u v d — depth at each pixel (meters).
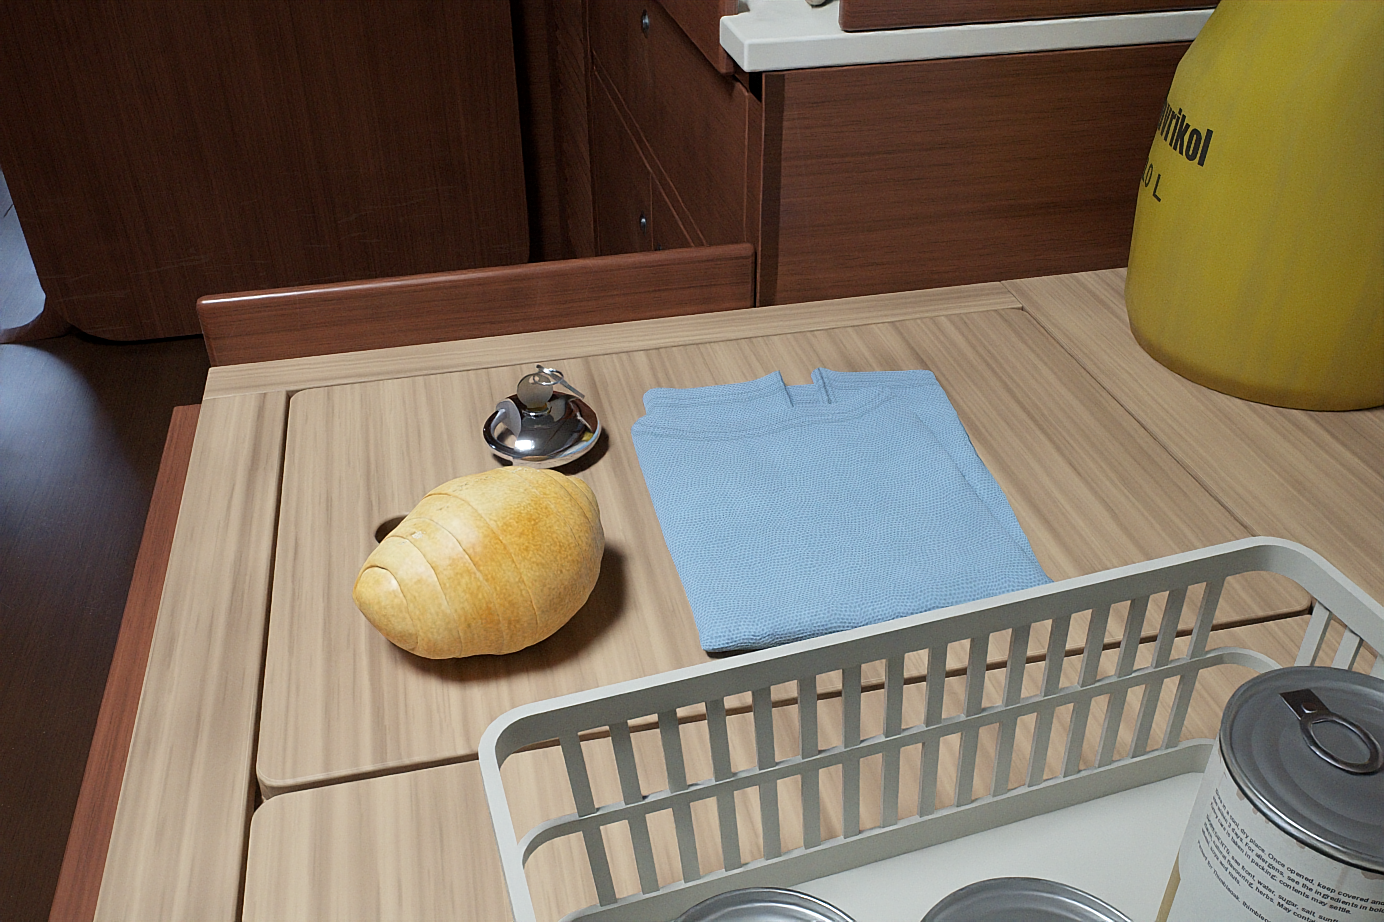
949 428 0.683
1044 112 0.805
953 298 0.844
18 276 2.180
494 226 1.982
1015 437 0.696
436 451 0.685
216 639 0.556
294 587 0.586
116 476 1.652
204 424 0.710
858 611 0.548
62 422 1.768
